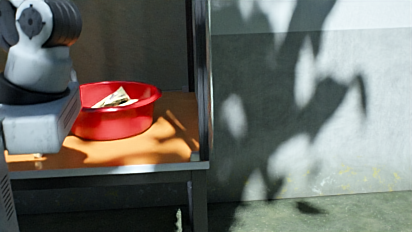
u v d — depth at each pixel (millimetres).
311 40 2450
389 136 2661
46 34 1059
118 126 1689
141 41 2241
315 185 2729
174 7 2210
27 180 1519
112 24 2218
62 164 1536
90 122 1676
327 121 2604
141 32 2227
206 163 1526
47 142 1011
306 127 2607
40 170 1500
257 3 2369
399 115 2624
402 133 2661
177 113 1995
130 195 2666
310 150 2654
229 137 2594
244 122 2571
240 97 2523
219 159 2632
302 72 2503
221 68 2464
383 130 2647
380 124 2633
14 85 1104
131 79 2300
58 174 1508
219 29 2398
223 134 2585
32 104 1098
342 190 2753
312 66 2496
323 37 2449
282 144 2630
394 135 2662
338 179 2727
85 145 1686
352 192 2762
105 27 2211
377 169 2724
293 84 2521
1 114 1035
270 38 2431
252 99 2532
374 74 2535
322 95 2553
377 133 2650
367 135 2649
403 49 2501
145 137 1742
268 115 2568
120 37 2240
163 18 2223
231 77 2484
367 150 2680
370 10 2421
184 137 1730
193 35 2398
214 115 2546
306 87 2531
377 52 2496
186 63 2297
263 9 2381
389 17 2440
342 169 2708
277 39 2436
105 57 2252
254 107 2547
